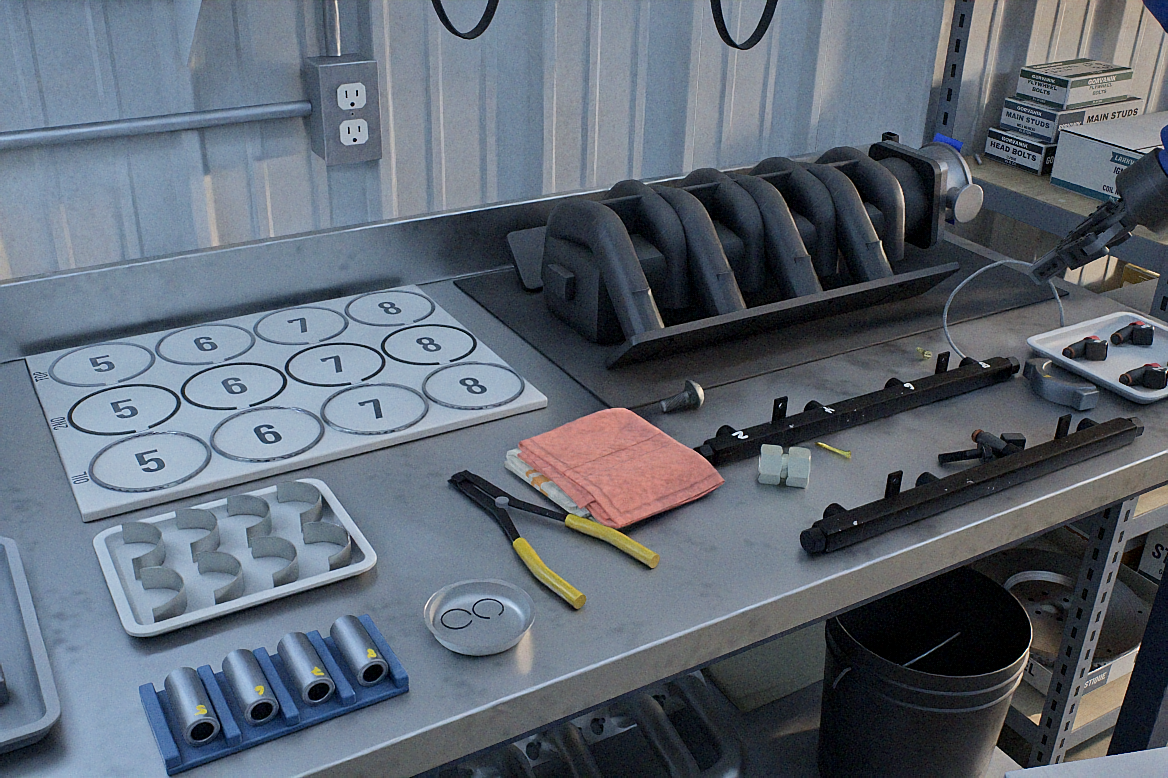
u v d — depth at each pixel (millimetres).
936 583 1741
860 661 1556
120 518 1026
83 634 887
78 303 1303
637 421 1145
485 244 1538
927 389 1241
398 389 1229
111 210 1319
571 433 1124
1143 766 780
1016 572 2318
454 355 1304
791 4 1680
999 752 1792
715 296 1318
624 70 1585
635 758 1764
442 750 824
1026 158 1874
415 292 1457
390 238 1465
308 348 1308
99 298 1312
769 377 1301
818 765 1752
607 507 1026
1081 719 2003
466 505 1058
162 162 1326
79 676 846
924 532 1036
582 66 1549
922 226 1568
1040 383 1269
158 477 1065
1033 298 1513
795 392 1270
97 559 972
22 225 1278
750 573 976
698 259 1329
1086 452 1147
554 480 1057
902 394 1226
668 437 1123
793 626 975
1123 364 1346
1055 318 1467
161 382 1230
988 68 1934
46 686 804
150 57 1273
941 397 1257
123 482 1056
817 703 1879
